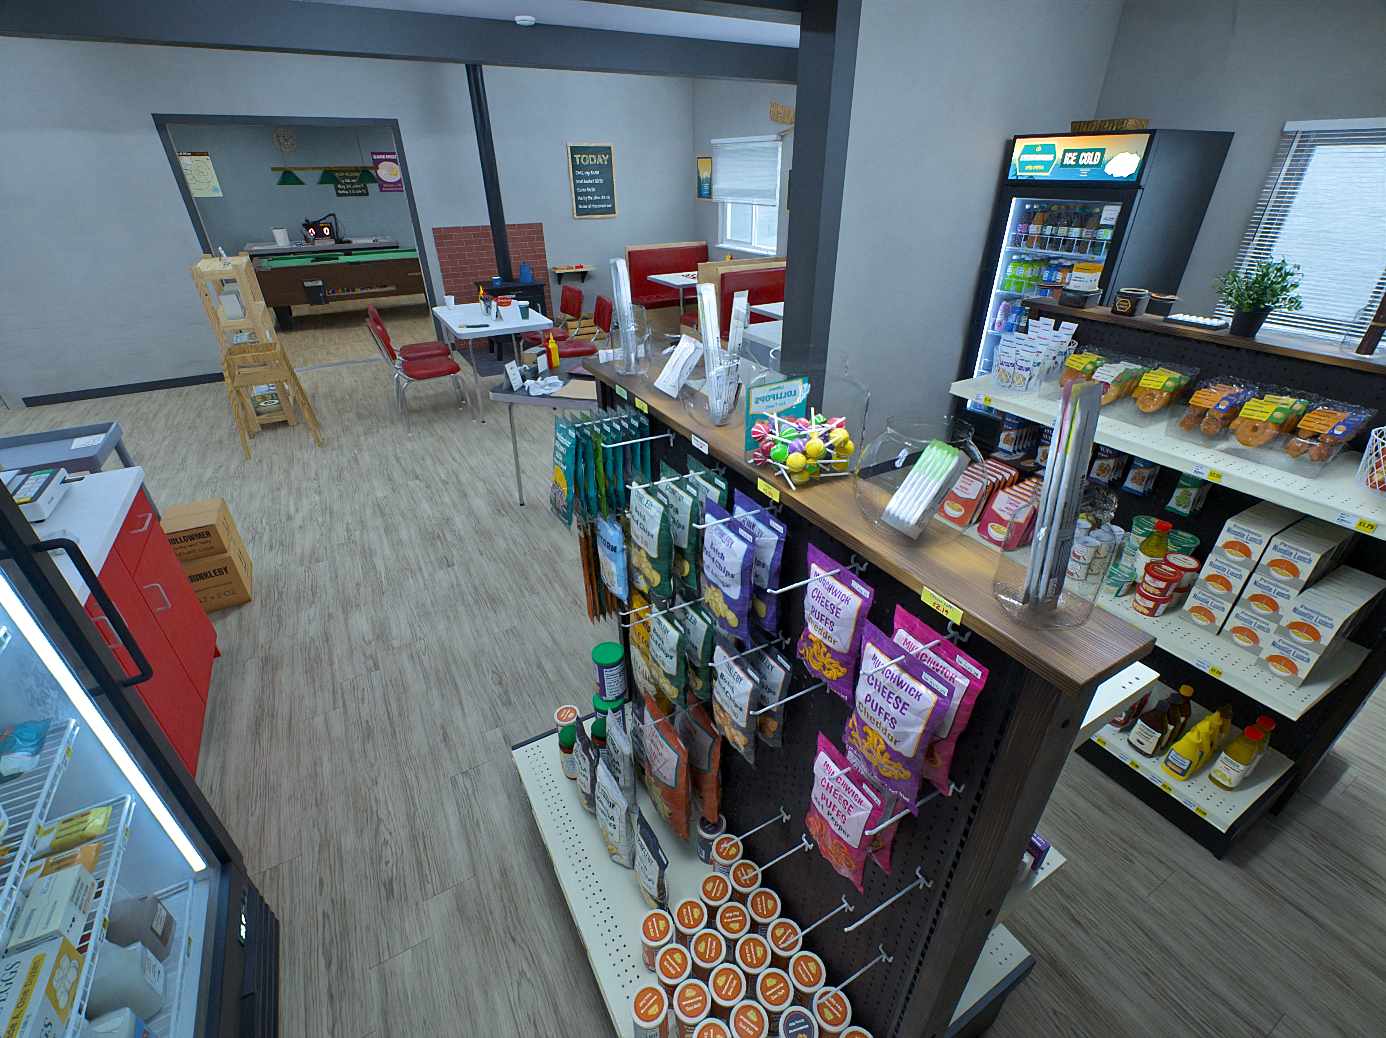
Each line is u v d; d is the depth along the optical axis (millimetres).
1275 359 1718
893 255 3454
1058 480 616
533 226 6994
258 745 2269
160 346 5839
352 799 2073
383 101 5883
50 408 5526
